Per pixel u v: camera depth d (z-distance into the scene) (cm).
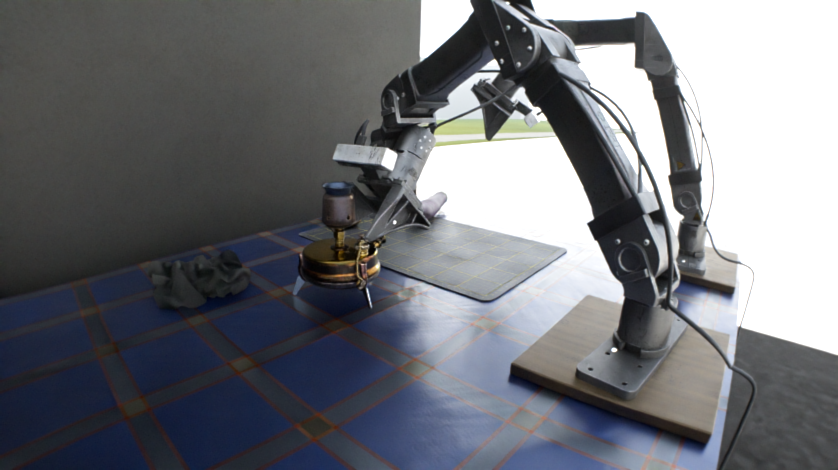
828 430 120.3
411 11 120.3
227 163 89.3
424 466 31.7
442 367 45.6
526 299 62.1
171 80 74.5
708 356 42.8
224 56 82.3
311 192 108.7
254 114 91.7
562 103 45.8
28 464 26.6
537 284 67.3
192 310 54.0
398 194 59.3
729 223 108.5
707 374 39.4
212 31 78.4
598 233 44.1
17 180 56.4
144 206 76.1
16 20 52.9
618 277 43.3
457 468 31.5
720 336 46.8
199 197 85.7
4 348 39.9
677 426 32.9
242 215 94.9
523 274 70.5
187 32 74.1
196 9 74.0
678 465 29.4
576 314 54.5
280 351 46.9
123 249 73.8
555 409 38.6
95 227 68.3
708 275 66.8
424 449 33.6
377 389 41.5
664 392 37.4
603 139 40.9
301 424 35.6
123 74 66.3
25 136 56.1
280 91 95.3
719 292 63.2
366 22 109.1
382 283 66.4
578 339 48.4
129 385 36.7
